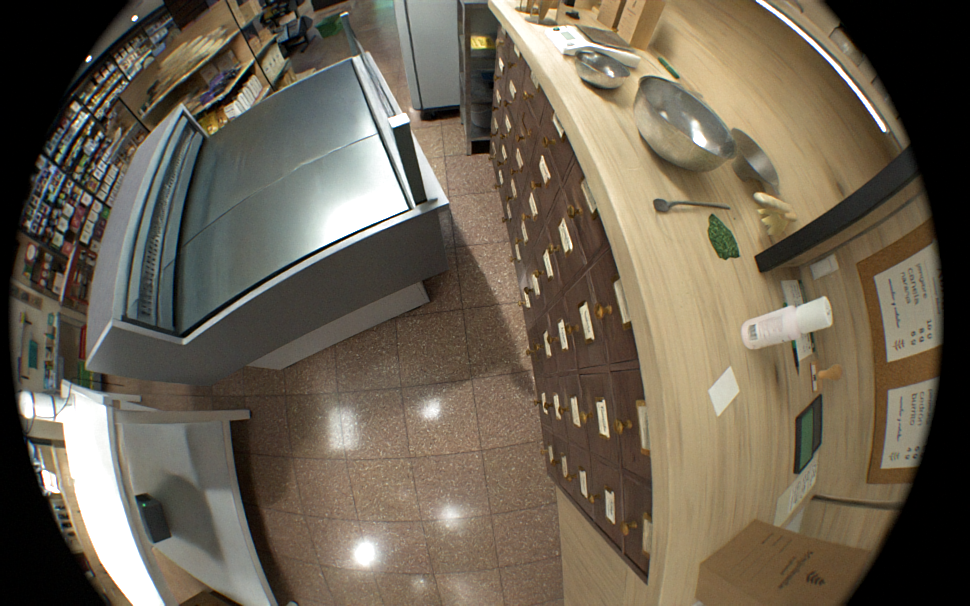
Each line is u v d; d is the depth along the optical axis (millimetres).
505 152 1000
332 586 886
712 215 314
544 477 1074
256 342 728
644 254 294
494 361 1194
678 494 226
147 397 1057
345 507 1018
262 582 680
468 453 1099
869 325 126
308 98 719
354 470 1066
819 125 138
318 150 640
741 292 286
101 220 944
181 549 617
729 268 295
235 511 764
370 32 2053
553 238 660
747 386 255
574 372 635
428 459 1090
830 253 213
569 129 371
